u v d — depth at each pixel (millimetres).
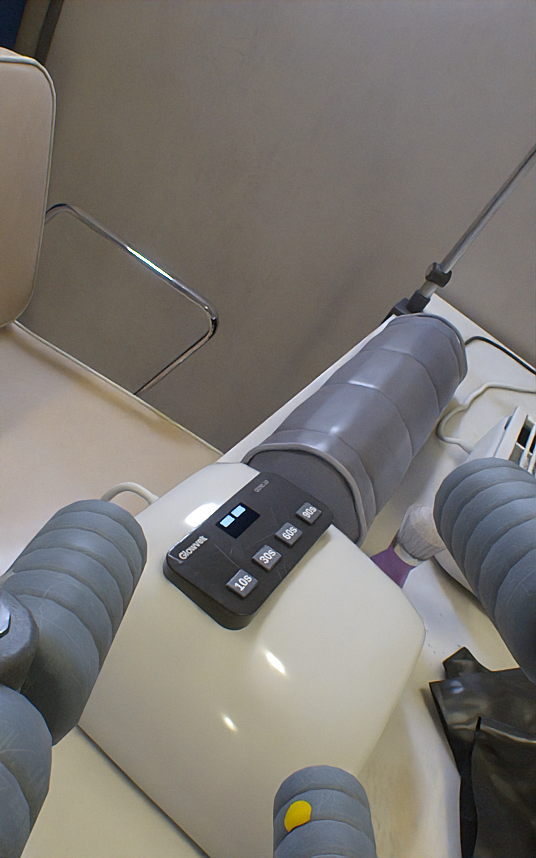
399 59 1074
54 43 1319
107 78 1298
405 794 466
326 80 1132
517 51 1004
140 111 1294
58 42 1315
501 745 478
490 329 1165
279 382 1379
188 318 1416
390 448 635
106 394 1064
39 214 969
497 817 456
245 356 1391
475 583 86
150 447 1020
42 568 85
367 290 1232
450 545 97
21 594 79
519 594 73
